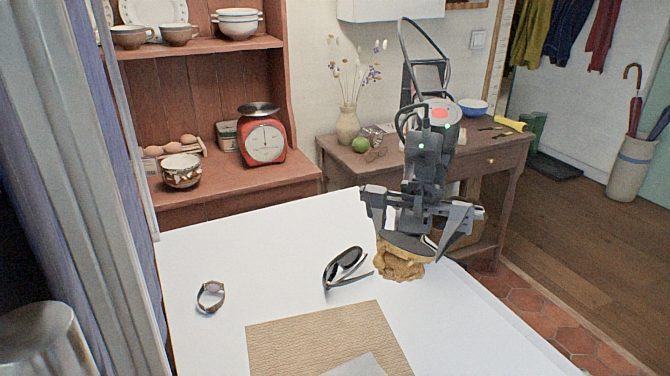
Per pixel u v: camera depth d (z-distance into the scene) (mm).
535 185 3130
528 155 3576
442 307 861
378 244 518
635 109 2744
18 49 121
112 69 861
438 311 852
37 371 104
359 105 1878
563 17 2998
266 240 1059
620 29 2826
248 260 989
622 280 2219
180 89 1493
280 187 1371
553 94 3384
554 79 3348
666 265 2329
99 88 571
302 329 805
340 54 1729
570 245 2484
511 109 3802
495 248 2184
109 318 172
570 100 3262
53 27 122
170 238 1063
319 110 1802
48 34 122
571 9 2954
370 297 885
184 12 1362
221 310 850
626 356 1795
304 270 959
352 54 1753
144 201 1009
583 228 2640
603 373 1724
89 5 1263
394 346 772
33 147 133
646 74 2739
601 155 3128
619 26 2827
